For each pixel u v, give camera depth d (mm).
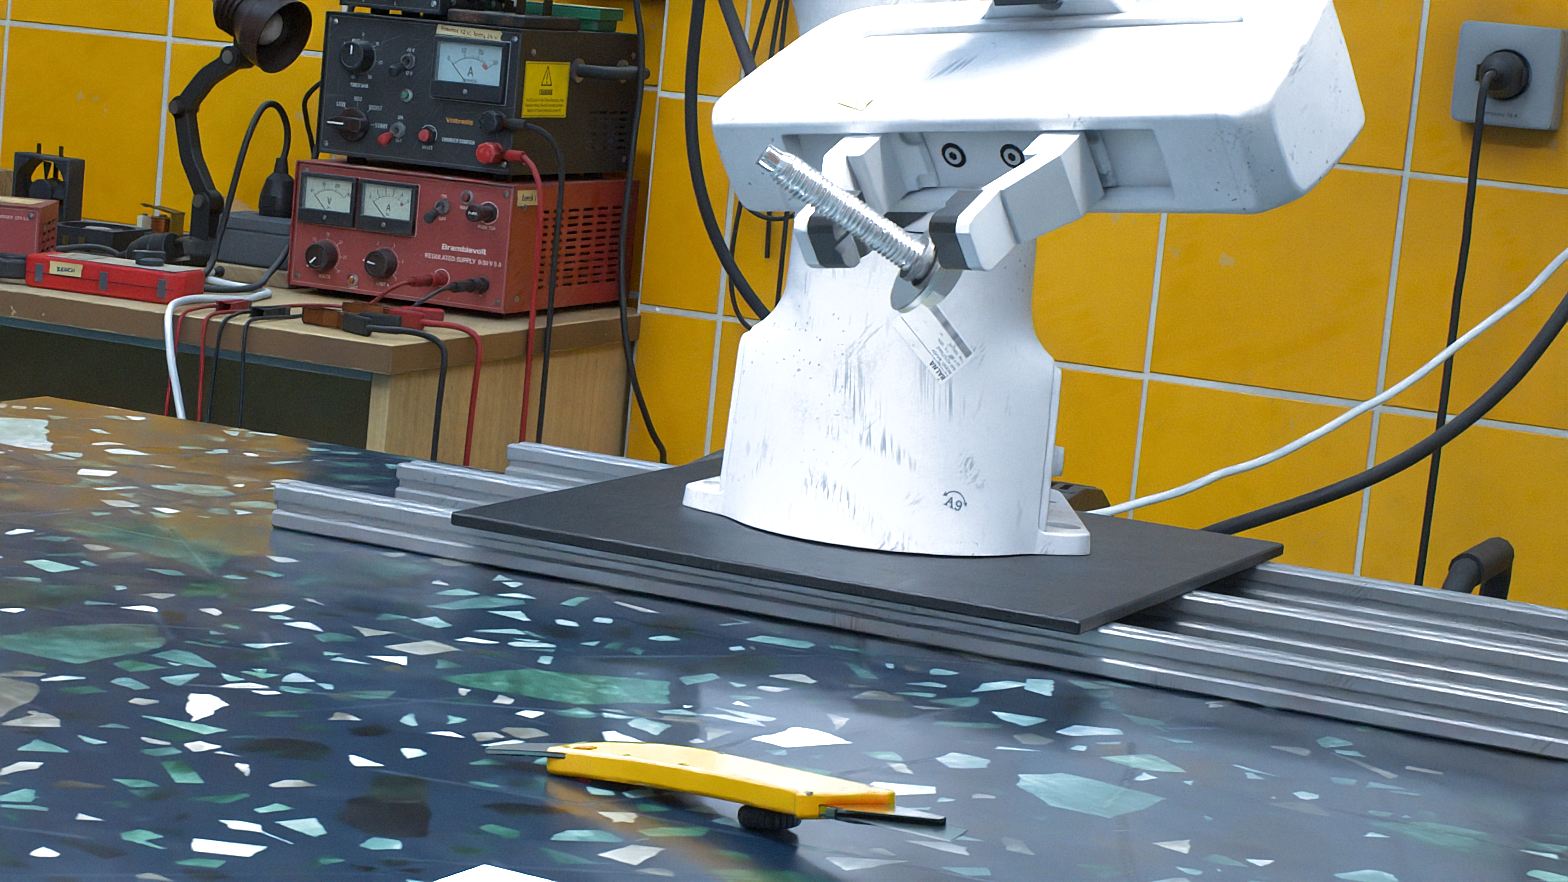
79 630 1363
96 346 3670
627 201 3240
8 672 1277
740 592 1518
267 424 3578
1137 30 1019
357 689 1298
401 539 1598
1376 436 2994
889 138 1038
